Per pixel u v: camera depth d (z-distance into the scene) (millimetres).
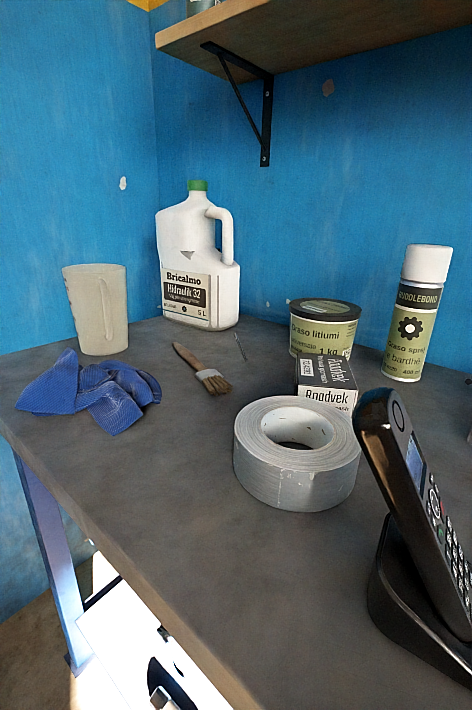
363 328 713
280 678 200
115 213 920
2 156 702
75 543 1111
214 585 249
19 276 784
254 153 765
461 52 500
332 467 299
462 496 335
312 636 220
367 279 680
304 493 302
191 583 249
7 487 891
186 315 786
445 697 194
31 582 1023
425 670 206
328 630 224
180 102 861
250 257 853
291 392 520
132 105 878
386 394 206
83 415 447
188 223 713
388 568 220
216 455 381
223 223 705
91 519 300
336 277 721
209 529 292
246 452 318
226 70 607
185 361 616
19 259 775
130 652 776
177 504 316
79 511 317
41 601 1041
